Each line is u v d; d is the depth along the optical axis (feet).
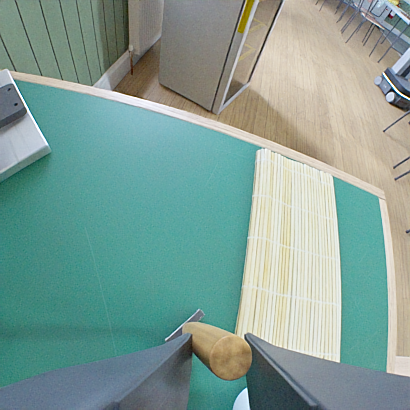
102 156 0.790
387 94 6.643
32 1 1.569
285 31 7.209
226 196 0.824
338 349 0.632
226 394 0.554
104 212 0.707
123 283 0.631
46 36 1.987
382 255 0.868
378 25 7.371
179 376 0.207
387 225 0.952
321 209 0.856
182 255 0.703
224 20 2.698
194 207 0.779
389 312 0.761
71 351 0.522
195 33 3.070
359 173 4.512
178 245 0.713
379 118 5.934
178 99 4.254
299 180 0.889
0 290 0.536
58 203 0.685
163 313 0.620
